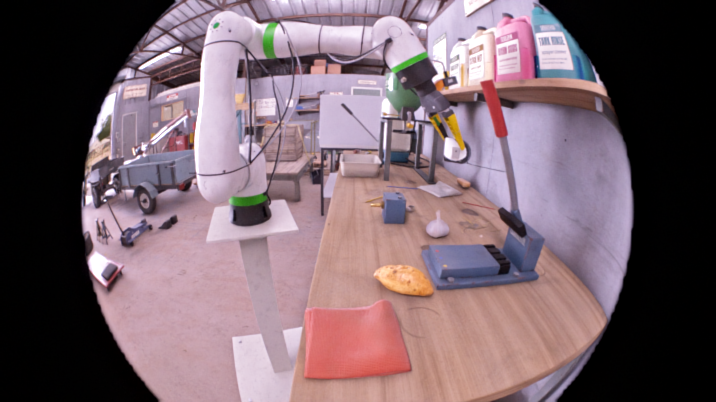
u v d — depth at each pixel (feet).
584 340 0.857
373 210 2.833
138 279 5.124
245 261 2.788
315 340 1.124
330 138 9.184
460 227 2.483
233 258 6.968
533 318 1.209
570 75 1.045
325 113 8.854
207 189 1.853
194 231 8.311
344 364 0.996
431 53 5.740
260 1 13.705
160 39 13.550
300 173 11.803
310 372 0.944
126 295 4.323
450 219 2.671
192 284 5.556
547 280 1.557
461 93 2.950
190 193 12.426
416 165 4.938
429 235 2.303
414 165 5.349
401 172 4.646
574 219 1.668
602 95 0.660
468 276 1.603
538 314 1.232
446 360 1.028
